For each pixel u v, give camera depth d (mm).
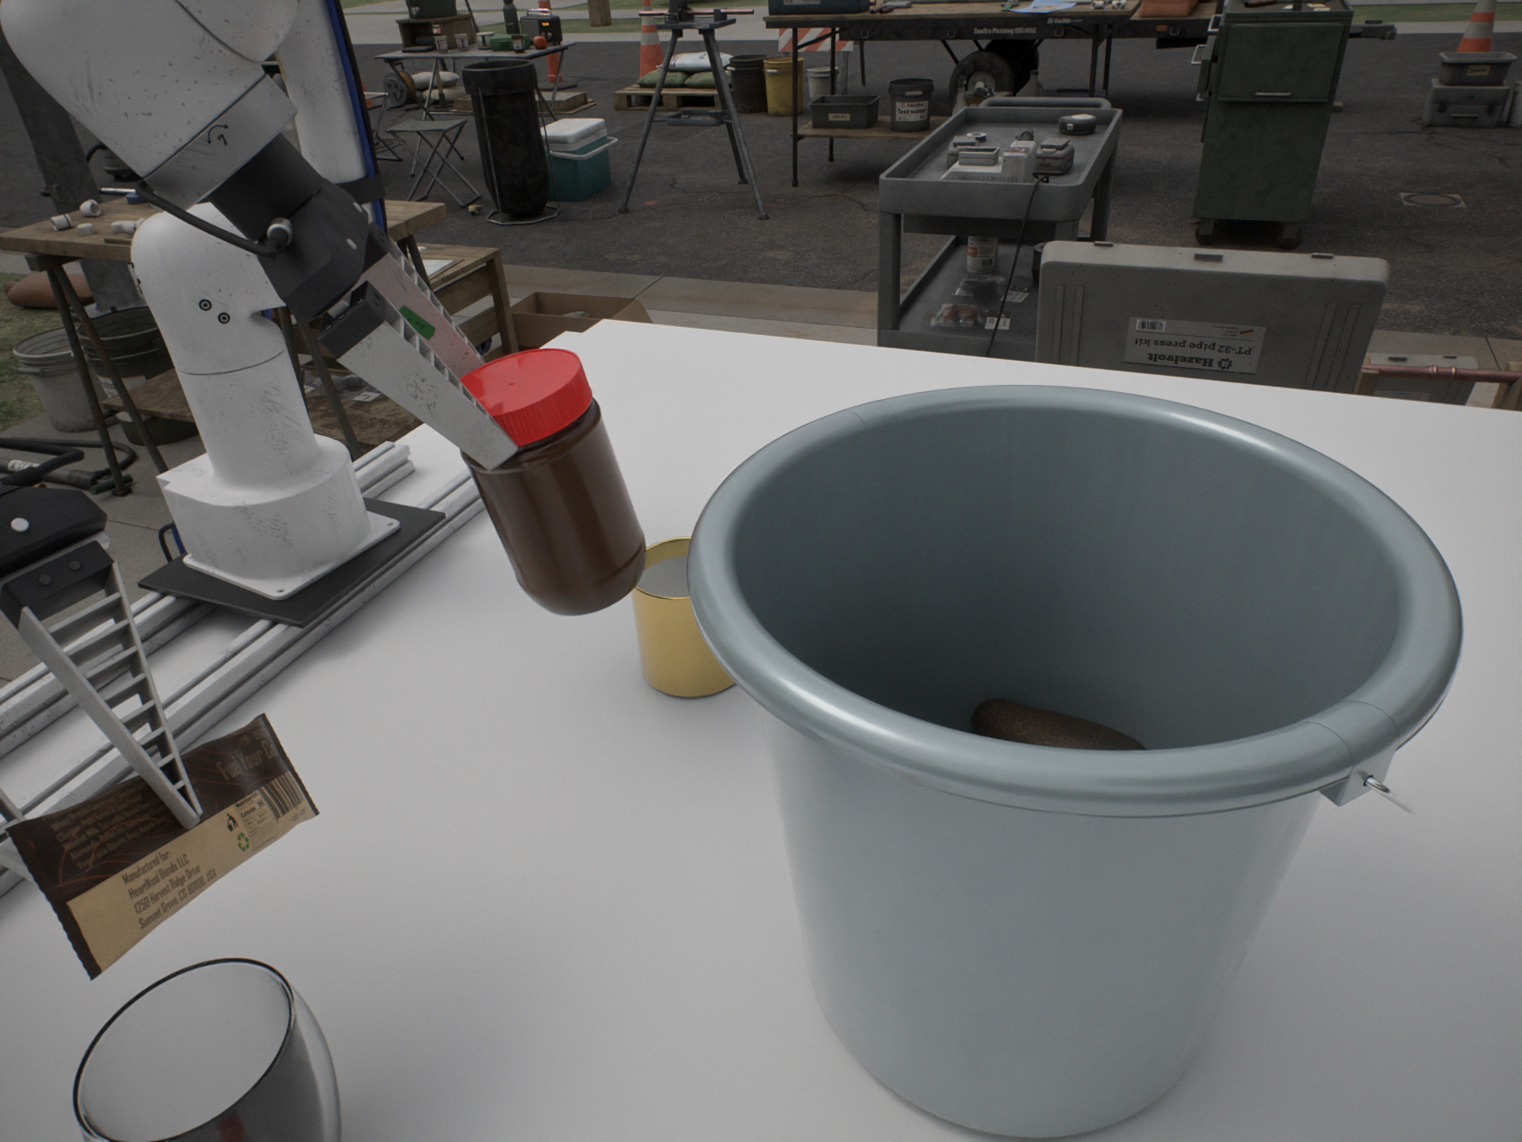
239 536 820
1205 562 507
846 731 325
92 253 2544
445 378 532
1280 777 300
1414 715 319
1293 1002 530
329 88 707
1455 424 1053
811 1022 534
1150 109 7223
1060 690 591
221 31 453
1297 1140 473
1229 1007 529
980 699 607
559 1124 497
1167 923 370
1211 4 7001
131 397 2974
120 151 476
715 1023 537
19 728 747
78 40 440
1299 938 561
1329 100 4096
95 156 7806
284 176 504
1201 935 384
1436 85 6258
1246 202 4388
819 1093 503
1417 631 347
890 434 520
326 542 848
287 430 816
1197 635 522
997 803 308
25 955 595
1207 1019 453
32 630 413
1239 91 4172
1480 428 1043
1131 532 530
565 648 814
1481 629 775
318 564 850
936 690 601
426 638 835
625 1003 549
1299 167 4251
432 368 524
